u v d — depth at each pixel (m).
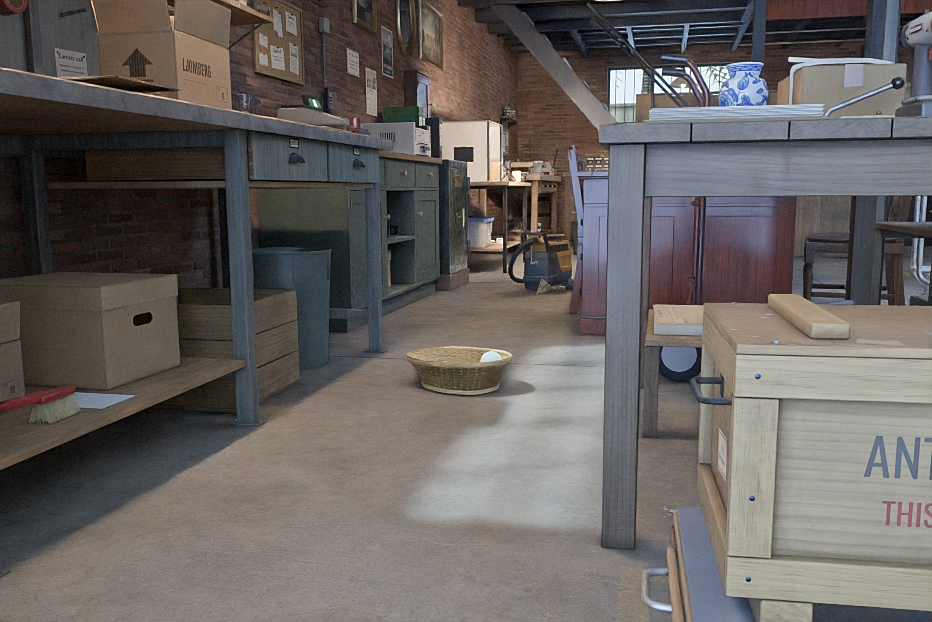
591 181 3.875
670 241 3.831
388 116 5.736
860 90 2.288
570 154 4.523
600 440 2.299
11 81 1.451
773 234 3.727
